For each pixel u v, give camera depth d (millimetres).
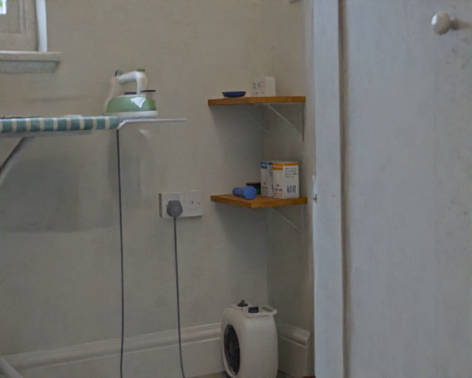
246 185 2918
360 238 1517
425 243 1361
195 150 2873
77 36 2654
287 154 2860
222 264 2950
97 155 2709
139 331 2817
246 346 2694
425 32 1329
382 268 1465
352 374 1566
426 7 1324
